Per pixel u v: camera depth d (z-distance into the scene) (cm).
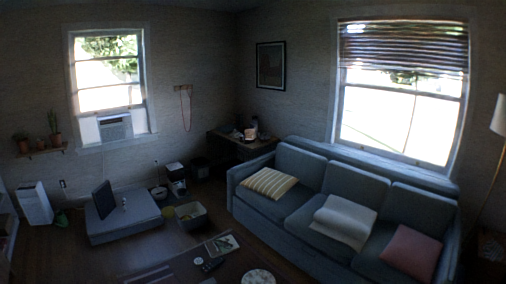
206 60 285.4
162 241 172.8
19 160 165.5
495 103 61.4
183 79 270.5
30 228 153.3
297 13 212.4
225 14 290.1
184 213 210.3
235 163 328.6
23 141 154.0
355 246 99.7
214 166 318.9
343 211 127.4
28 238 138.6
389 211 117.1
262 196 173.8
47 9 162.6
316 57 203.9
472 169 79.4
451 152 101.7
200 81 285.5
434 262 56.8
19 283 83.8
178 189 254.9
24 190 152.0
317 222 128.6
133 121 249.7
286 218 145.3
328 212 125.5
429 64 112.3
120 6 208.4
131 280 124.4
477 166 75.3
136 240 170.9
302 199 164.6
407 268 64.8
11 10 138.0
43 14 161.2
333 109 194.5
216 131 295.7
